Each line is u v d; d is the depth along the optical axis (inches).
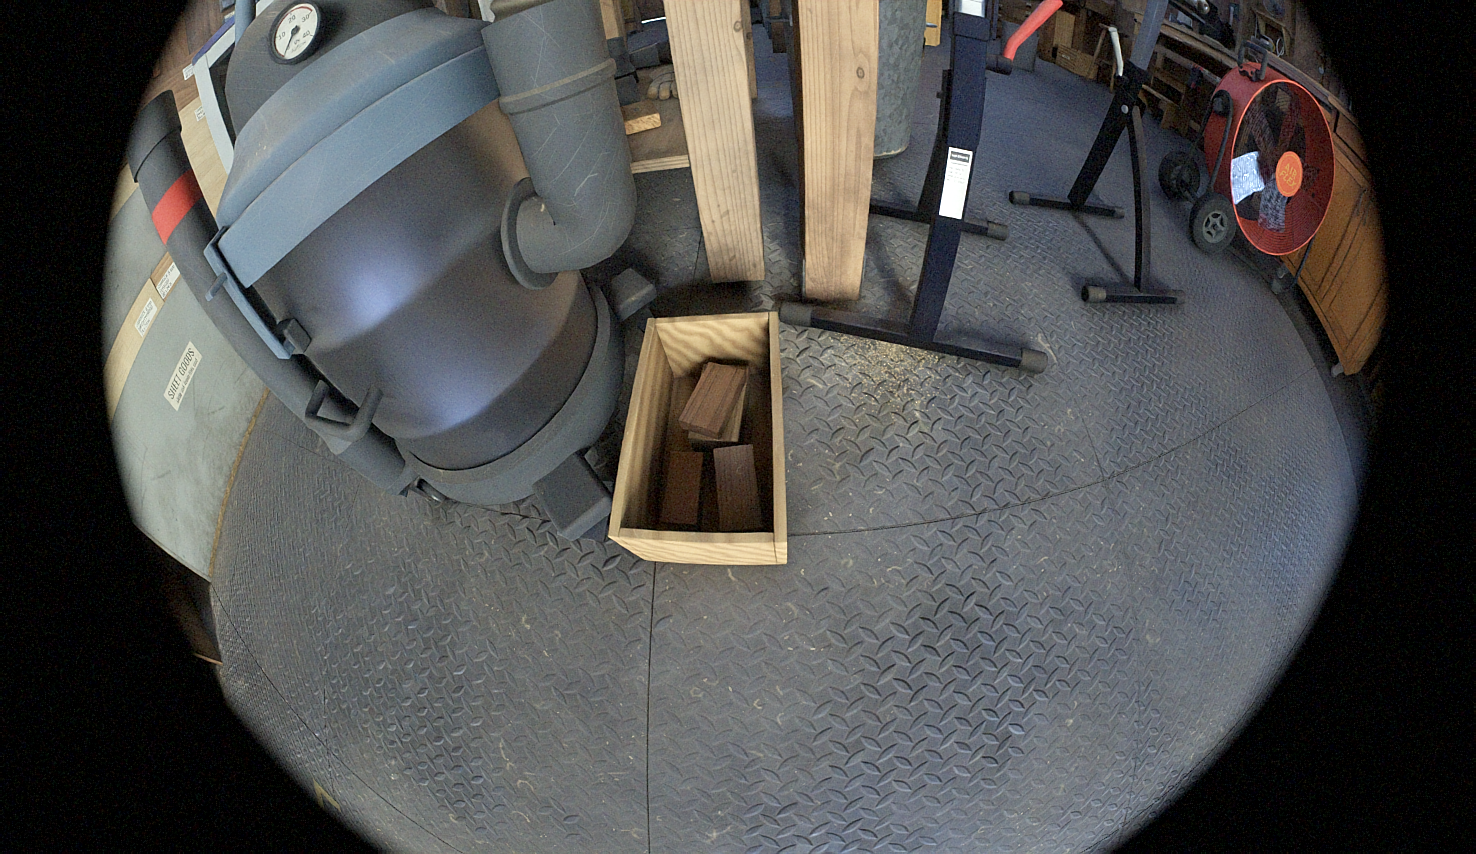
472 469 13.46
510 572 15.57
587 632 13.76
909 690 10.96
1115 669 8.03
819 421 20.62
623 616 14.39
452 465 13.21
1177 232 29.72
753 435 20.13
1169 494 13.12
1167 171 32.88
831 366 22.88
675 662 12.91
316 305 6.70
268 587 9.92
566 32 7.14
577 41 7.49
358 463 12.45
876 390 21.49
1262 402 13.35
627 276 23.08
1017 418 19.01
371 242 7.15
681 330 20.02
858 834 5.92
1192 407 16.09
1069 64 97.42
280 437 20.47
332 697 6.55
